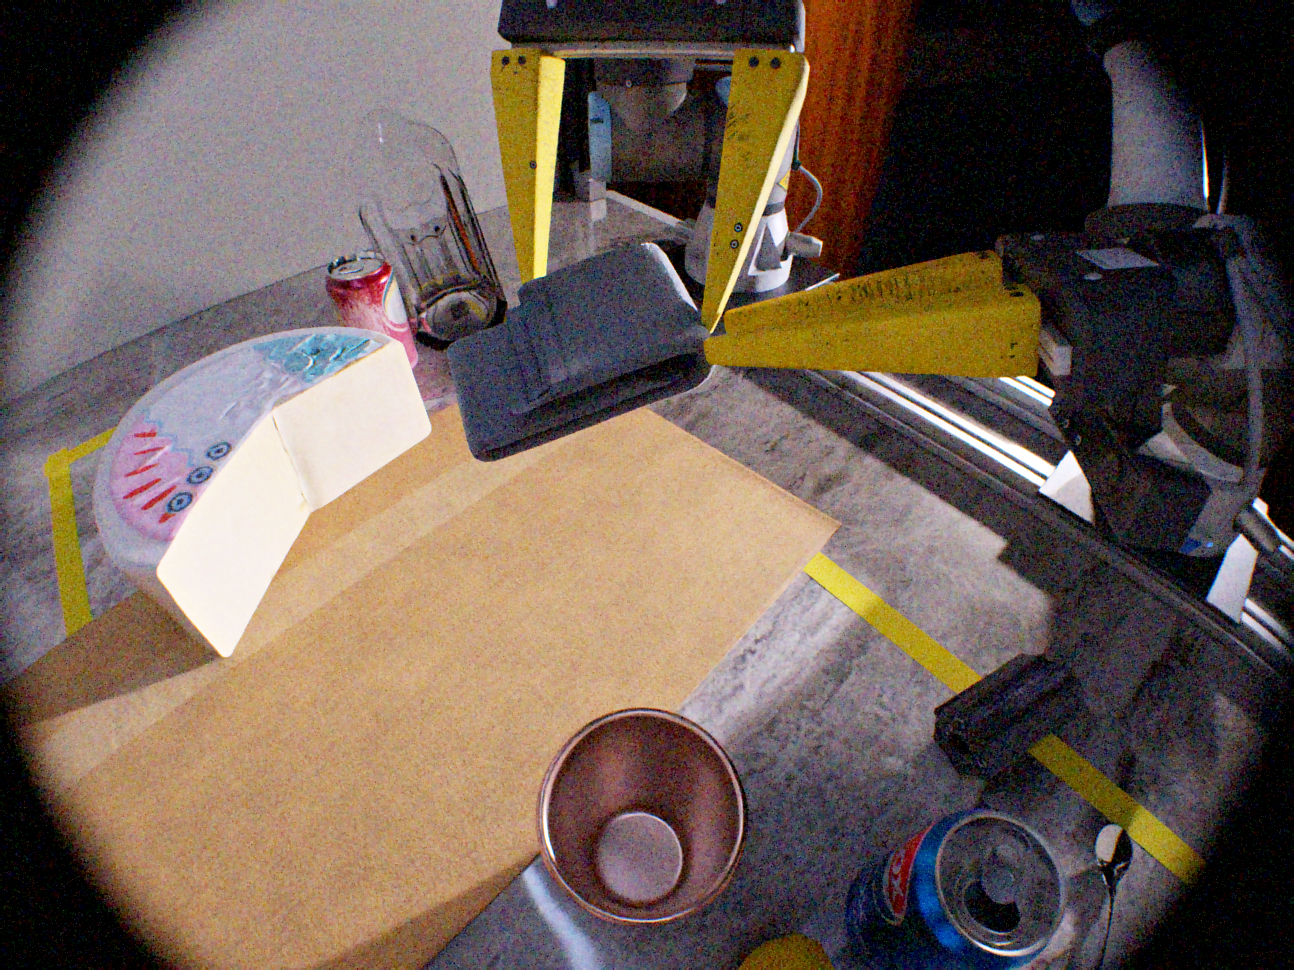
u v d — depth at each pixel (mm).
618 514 482
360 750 348
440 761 345
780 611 426
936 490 511
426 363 631
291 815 319
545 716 366
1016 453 502
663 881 303
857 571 451
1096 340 168
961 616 424
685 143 563
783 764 352
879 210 1826
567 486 503
